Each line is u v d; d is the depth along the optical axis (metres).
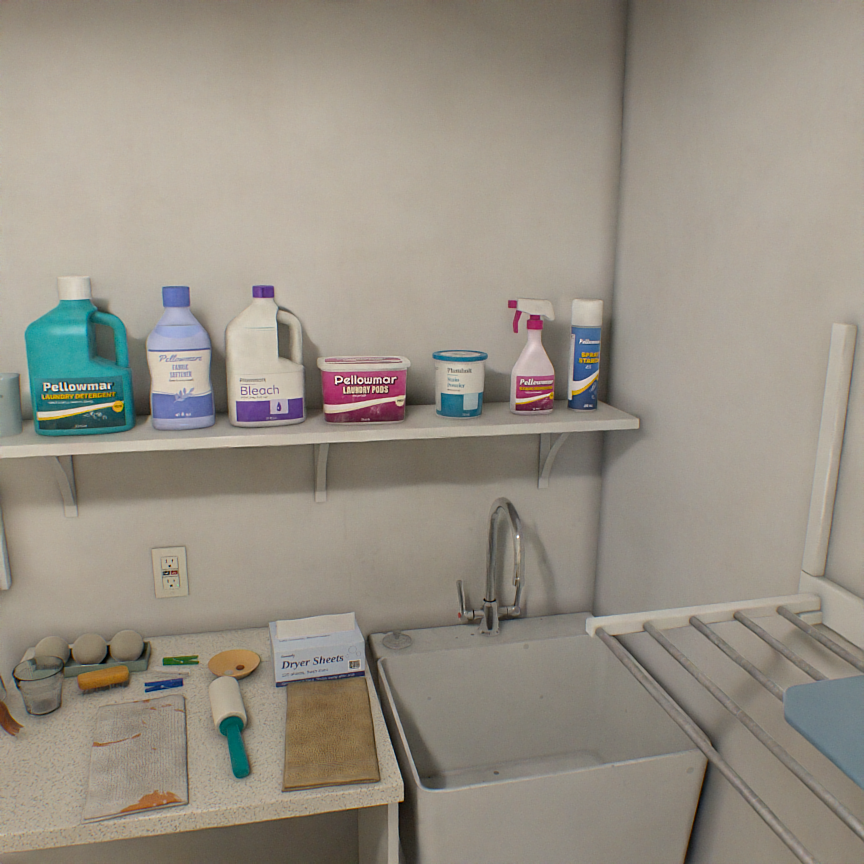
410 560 1.835
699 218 1.436
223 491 1.697
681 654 0.978
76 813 1.183
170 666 1.612
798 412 1.198
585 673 1.869
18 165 1.461
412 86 1.592
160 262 1.561
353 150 1.595
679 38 1.465
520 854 1.392
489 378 1.775
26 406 1.564
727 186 1.346
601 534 1.913
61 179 1.484
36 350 1.394
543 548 1.908
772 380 1.255
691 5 1.419
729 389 1.372
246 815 1.217
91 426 1.441
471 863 1.372
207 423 1.508
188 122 1.512
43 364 1.400
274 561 1.760
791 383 1.210
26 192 1.475
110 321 1.443
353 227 1.631
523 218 1.708
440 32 1.579
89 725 1.405
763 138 1.244
